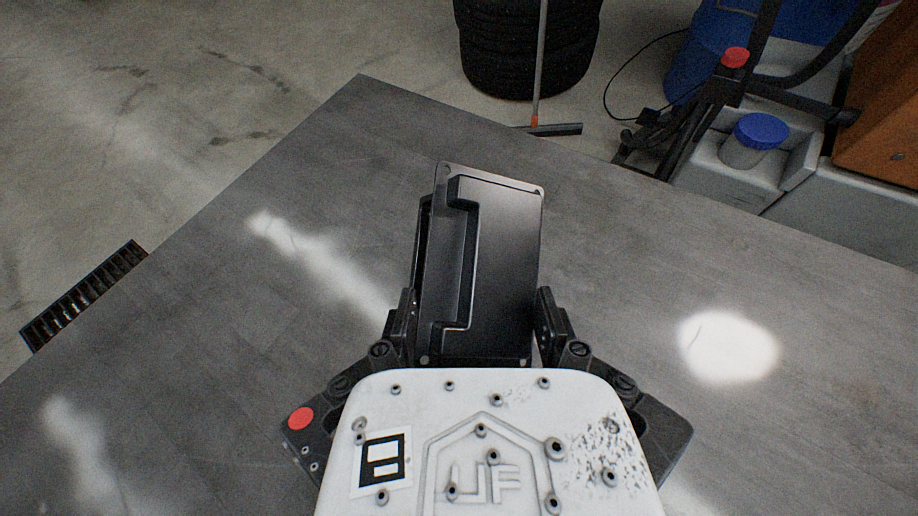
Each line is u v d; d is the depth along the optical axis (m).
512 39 1.459
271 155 0.689
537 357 0.442
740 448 0.373
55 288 1.463
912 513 0.333
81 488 0.422
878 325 0.419
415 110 0.711
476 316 0.187
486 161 0.620
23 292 1.470
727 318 0.441
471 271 0.190
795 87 0.889
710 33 1.324
